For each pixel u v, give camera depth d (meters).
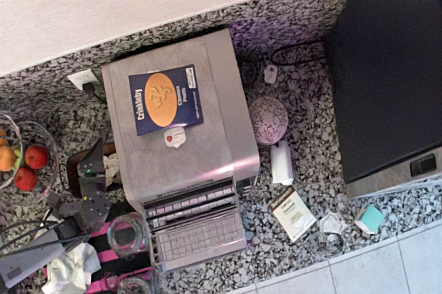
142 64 1.153
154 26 1.127
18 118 1.384
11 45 0.993
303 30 1.399
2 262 1.011
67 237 1.118
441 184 1.430
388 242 2.296
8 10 0.860
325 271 2.275
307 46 1.499
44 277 1.383
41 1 0.873
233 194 1.206
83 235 1.090
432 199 1.423
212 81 1.146
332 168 1.438
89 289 1.378
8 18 0.887
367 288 2.261
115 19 1.042
